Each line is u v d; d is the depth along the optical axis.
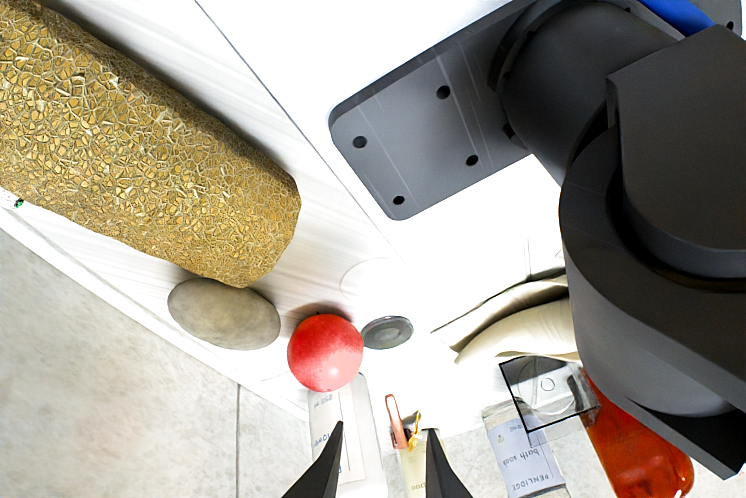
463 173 0.190
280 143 0.183
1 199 0.156
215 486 0.268
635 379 0.088
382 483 0.304
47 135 0.102
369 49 0.149
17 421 0.159
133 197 0.122
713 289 0.065
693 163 0.069
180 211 0.132
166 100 0.128
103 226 0.127
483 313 0.325
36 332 0.187
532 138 0.140
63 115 0.102
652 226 0.067
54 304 0.204
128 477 0.205
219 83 0.157
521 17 0.138
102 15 0.129
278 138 0.181
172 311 0.220
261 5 0.131
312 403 0.358
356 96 0.159
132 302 0.246
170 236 0.135
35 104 0.097
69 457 0.177
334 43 0.145
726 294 0.061
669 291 0.067
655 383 0.083
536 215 0.238
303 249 0.237
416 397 0.444
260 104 0.168
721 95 0.073
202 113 0.146
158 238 0.136
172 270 0.231
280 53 0.144
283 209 0.158
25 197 0.113
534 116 0.134
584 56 0.115
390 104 0.157
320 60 0.149
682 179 0.068
